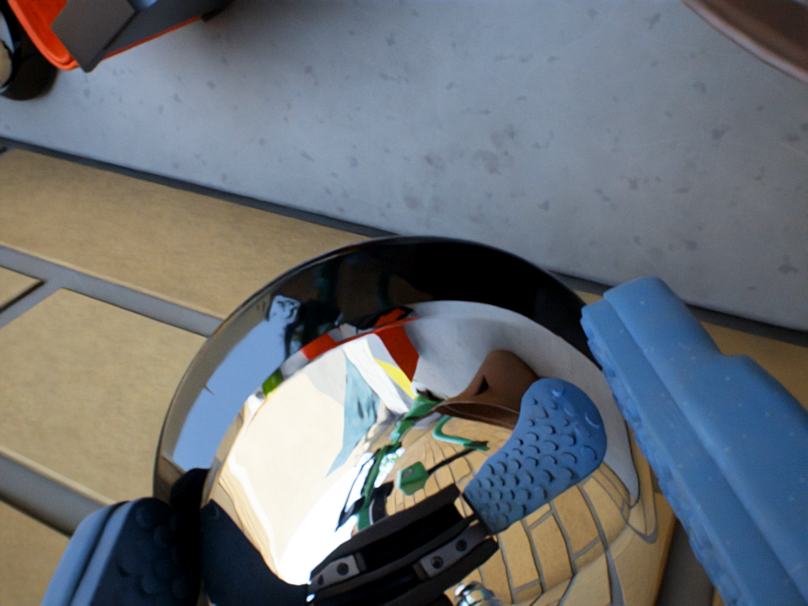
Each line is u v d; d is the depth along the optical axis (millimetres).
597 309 86
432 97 232
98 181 324
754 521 54
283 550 82
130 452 195
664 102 199
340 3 228
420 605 81
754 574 50
